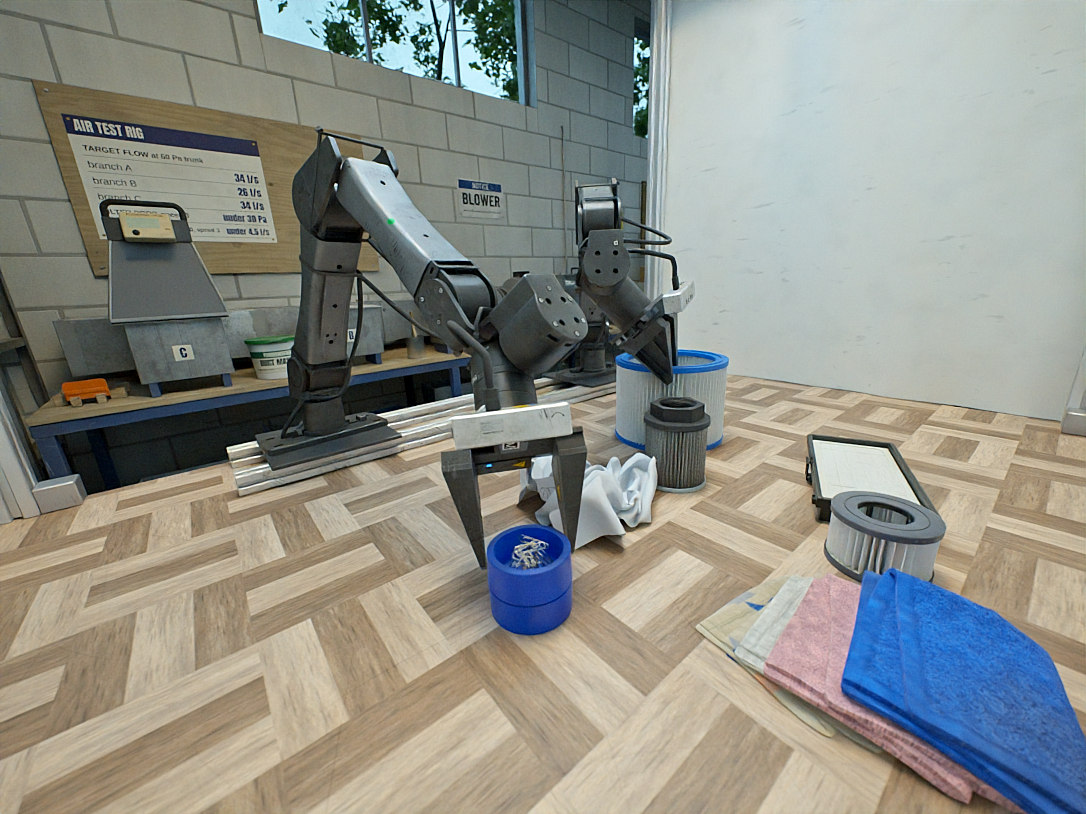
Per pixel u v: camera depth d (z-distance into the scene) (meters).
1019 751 0.223
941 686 0.250
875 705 0.247
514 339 0.376
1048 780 0.214
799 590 0.369
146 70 1.718
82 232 1.680
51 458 1.286
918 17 0.787
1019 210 0.744
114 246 1.307
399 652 0.332
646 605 0.369
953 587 0.375
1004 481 0.554
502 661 0.320
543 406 0.324
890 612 0.303
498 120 2.716
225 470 0.690
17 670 0.330
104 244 1.723
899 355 0.905
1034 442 0.669
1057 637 0.321
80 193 1.657
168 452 1.991
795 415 0.840
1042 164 0.714
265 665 0.325
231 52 1.867
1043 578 0.382
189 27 1.771
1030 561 0.404
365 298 2.414
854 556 0.388
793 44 0.937
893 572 0.323
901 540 0.359
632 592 0.385
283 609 0.382
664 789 0.236
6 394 1.362
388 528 0.504
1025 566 0.398
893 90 0.832
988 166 0.757
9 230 1.578
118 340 1.603
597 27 3.060
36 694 0.309
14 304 1.619
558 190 3.117
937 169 0.806
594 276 0.546
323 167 0.476
